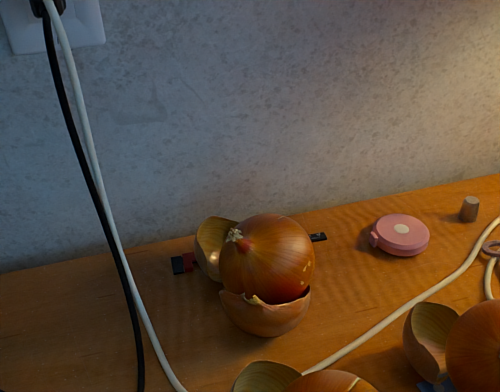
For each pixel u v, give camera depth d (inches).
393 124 21.69
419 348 14.31
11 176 18.56
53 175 18.97
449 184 23.09
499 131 23.48
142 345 16.34
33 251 20.63
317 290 18.52
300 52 18.74
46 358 16.68
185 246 20.54
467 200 20.76
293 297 16.67
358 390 12.10
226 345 16.83
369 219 21.43
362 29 18.85
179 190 20.78
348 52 19.24
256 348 16.70
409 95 21.06
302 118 20.36
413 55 20.04
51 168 18.79
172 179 20.40
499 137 23.69
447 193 22.59
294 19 17.97
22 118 17.47
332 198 23.16
